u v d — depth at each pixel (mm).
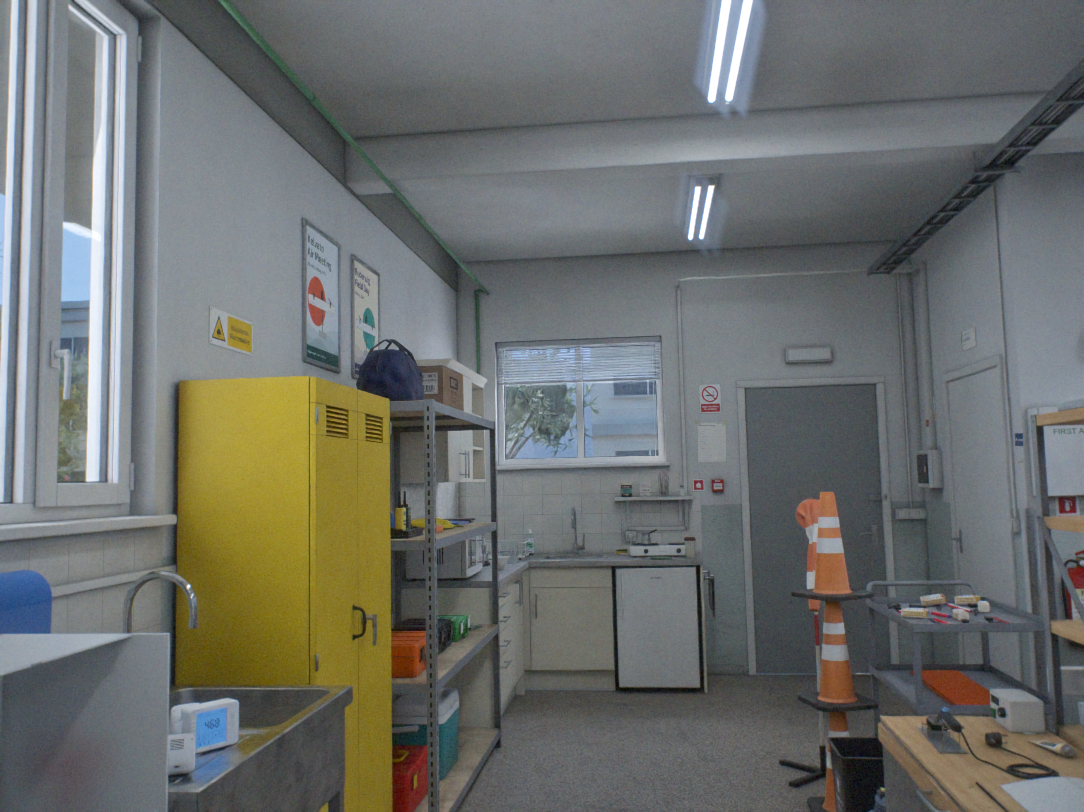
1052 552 2568
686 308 6967
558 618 6306
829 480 6739
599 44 3650
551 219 6080
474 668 5116
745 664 6695
